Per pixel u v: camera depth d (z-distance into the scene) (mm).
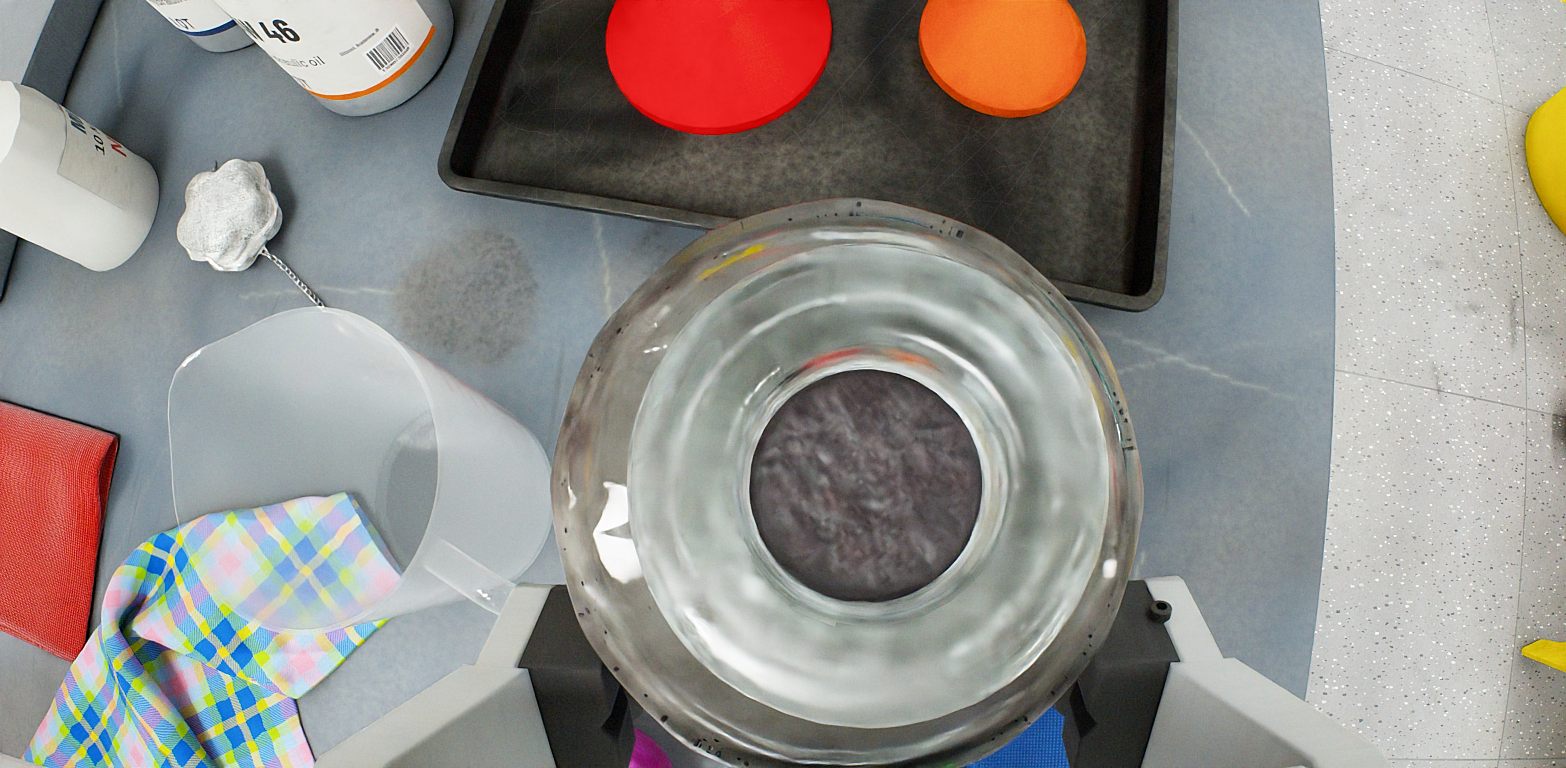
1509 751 1148
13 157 334
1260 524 401
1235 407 412
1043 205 430
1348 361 1281
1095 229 428
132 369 430
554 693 91
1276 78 446
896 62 447
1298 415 411
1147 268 403
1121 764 93
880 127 440
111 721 383
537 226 438
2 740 390
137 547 411
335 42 379
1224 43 450
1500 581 1204
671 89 422
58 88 457
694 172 438
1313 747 71
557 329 427
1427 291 1299
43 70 438
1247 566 398
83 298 440
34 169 348
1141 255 413
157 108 462
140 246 445
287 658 391
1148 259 403
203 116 459
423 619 402
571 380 422
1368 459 1251
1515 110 1363
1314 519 401
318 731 392
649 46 414
